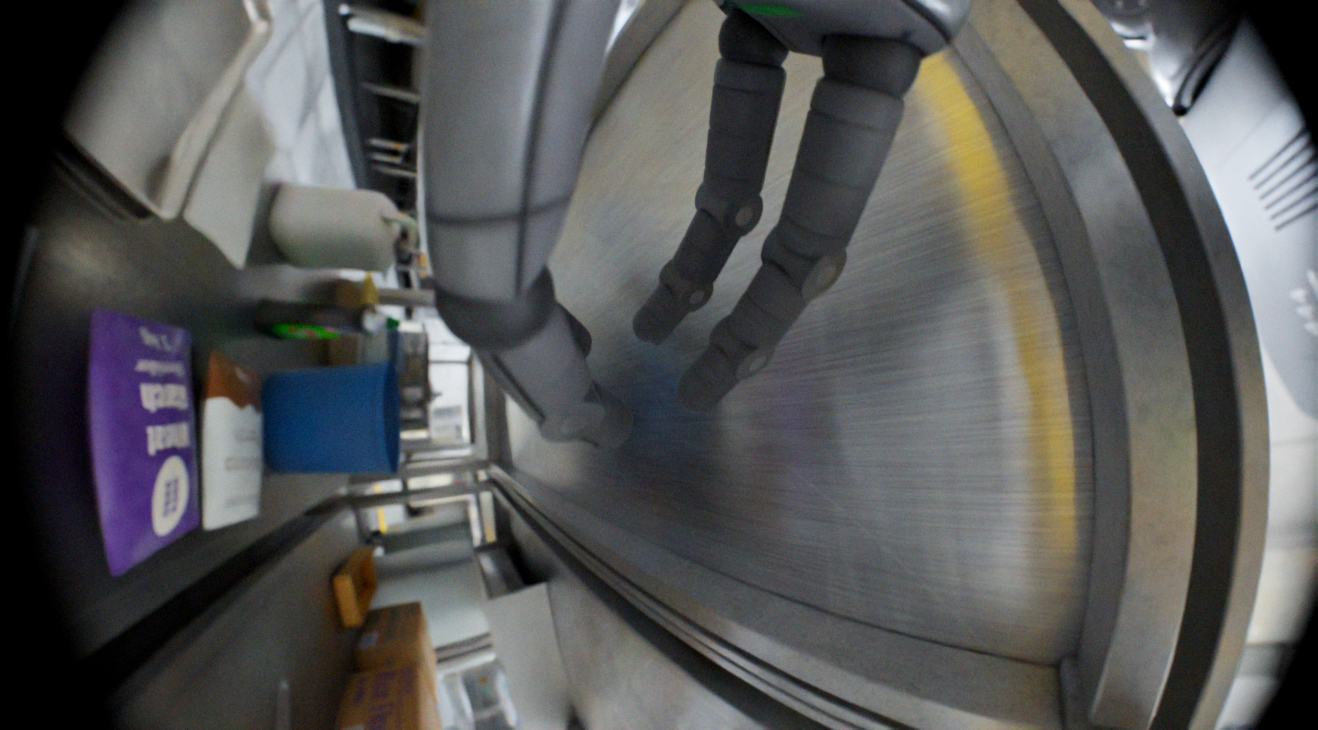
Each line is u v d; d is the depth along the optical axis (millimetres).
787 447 214
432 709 530
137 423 99
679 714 311
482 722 3119
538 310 53
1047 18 65
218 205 206
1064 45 66
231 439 233
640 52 360
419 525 1633
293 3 301
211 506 191
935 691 98
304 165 654
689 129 289
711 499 272
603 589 389
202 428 200
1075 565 86
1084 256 71
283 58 367
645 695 373
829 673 136
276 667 240
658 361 330
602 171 446
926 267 144
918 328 150
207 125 124
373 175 1432
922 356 148
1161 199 53
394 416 671
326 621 449
